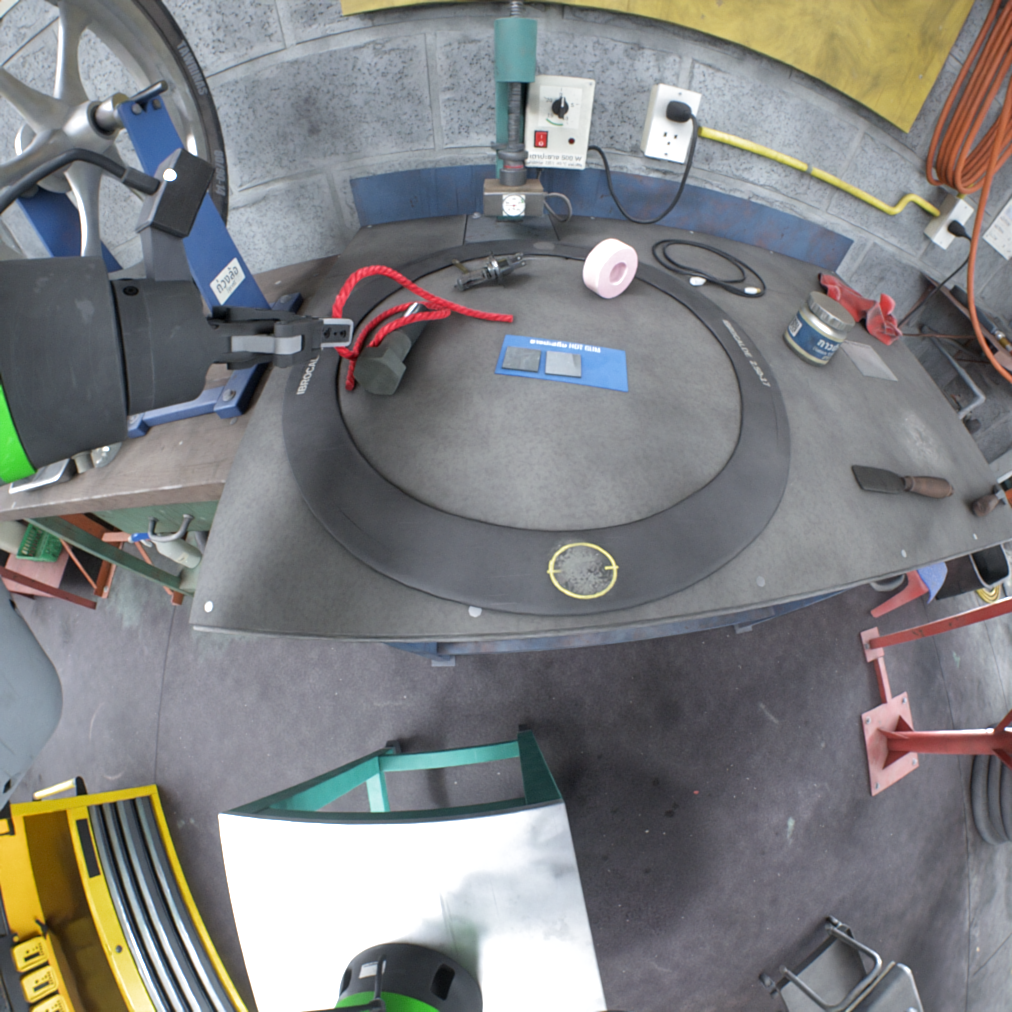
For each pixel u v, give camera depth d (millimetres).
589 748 872
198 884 550
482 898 241
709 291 422
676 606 222
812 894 588
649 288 409
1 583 68
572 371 317
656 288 410
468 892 243
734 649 999
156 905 410
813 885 603
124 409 106
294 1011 143
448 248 439
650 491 262
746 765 827
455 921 226
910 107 210
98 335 81
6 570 542
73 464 309
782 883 626
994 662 875
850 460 291
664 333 359
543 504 254
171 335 118
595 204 521
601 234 494
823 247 531
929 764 727
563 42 275
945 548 245
